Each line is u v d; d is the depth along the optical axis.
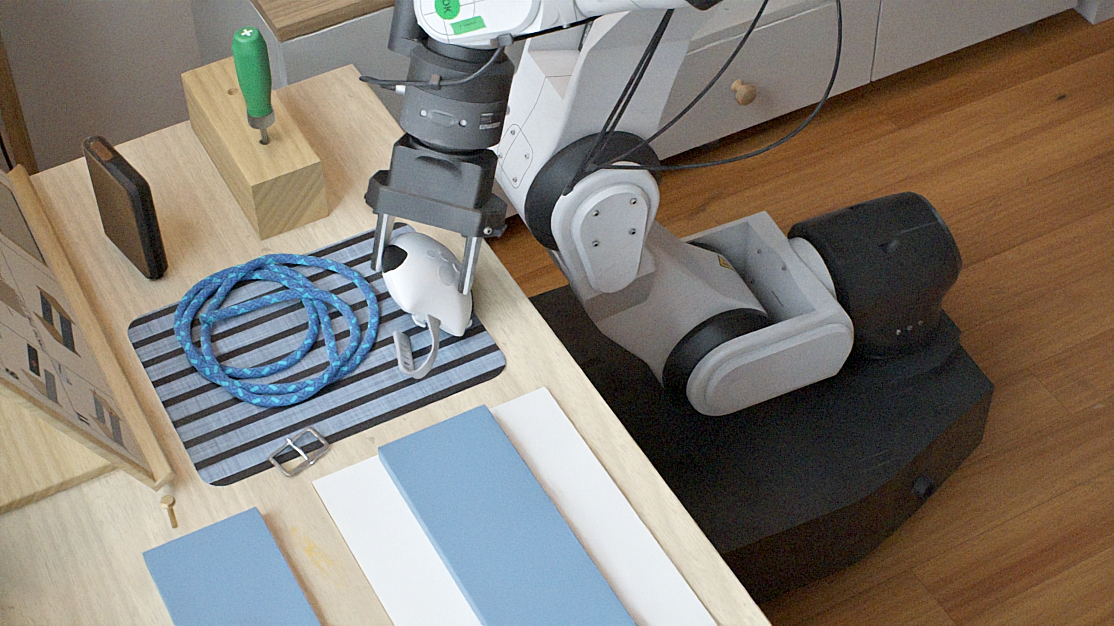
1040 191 2.672
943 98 2.822
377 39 2.248
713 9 1.685
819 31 2.625
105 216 1.709
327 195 1.780
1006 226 2.623
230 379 1.597
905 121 2.786
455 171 1.568
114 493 1.532
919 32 2.733
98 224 1.760
